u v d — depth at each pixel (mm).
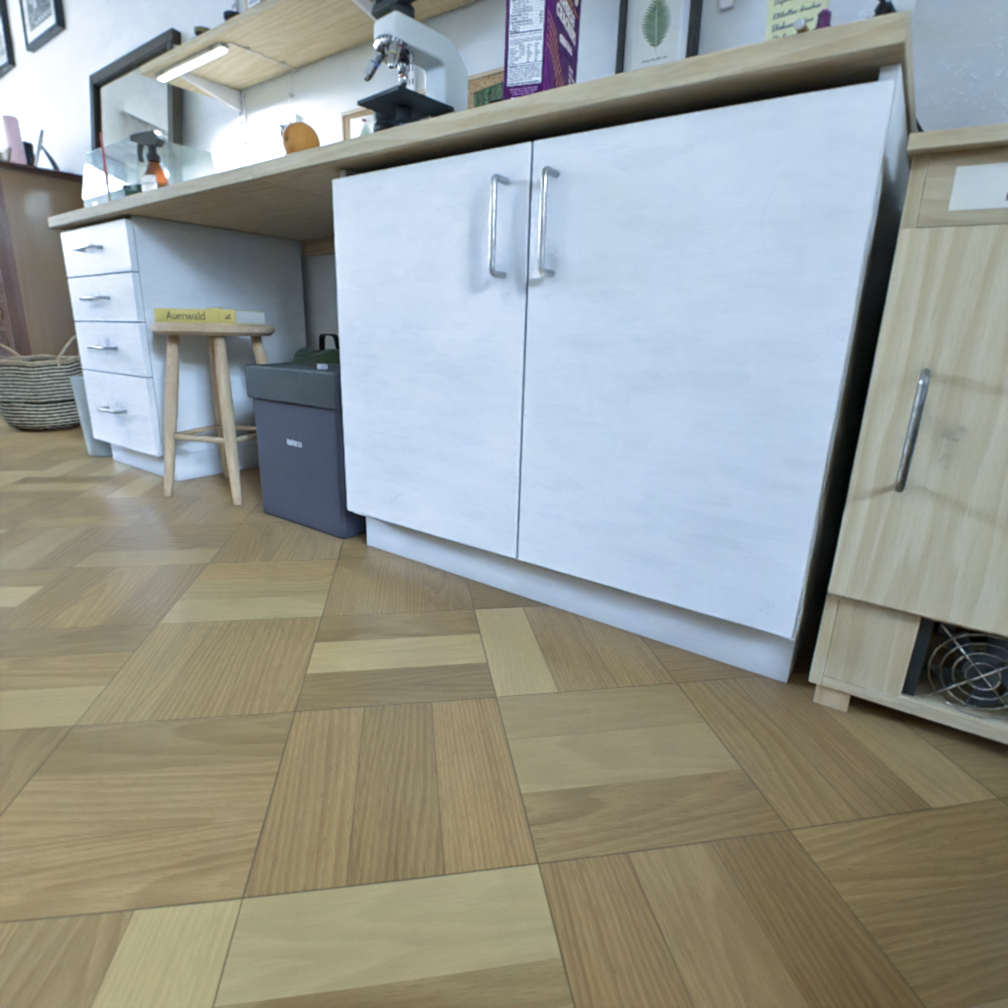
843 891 493
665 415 767
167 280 1599
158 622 909
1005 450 571
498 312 884
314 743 655
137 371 1626
